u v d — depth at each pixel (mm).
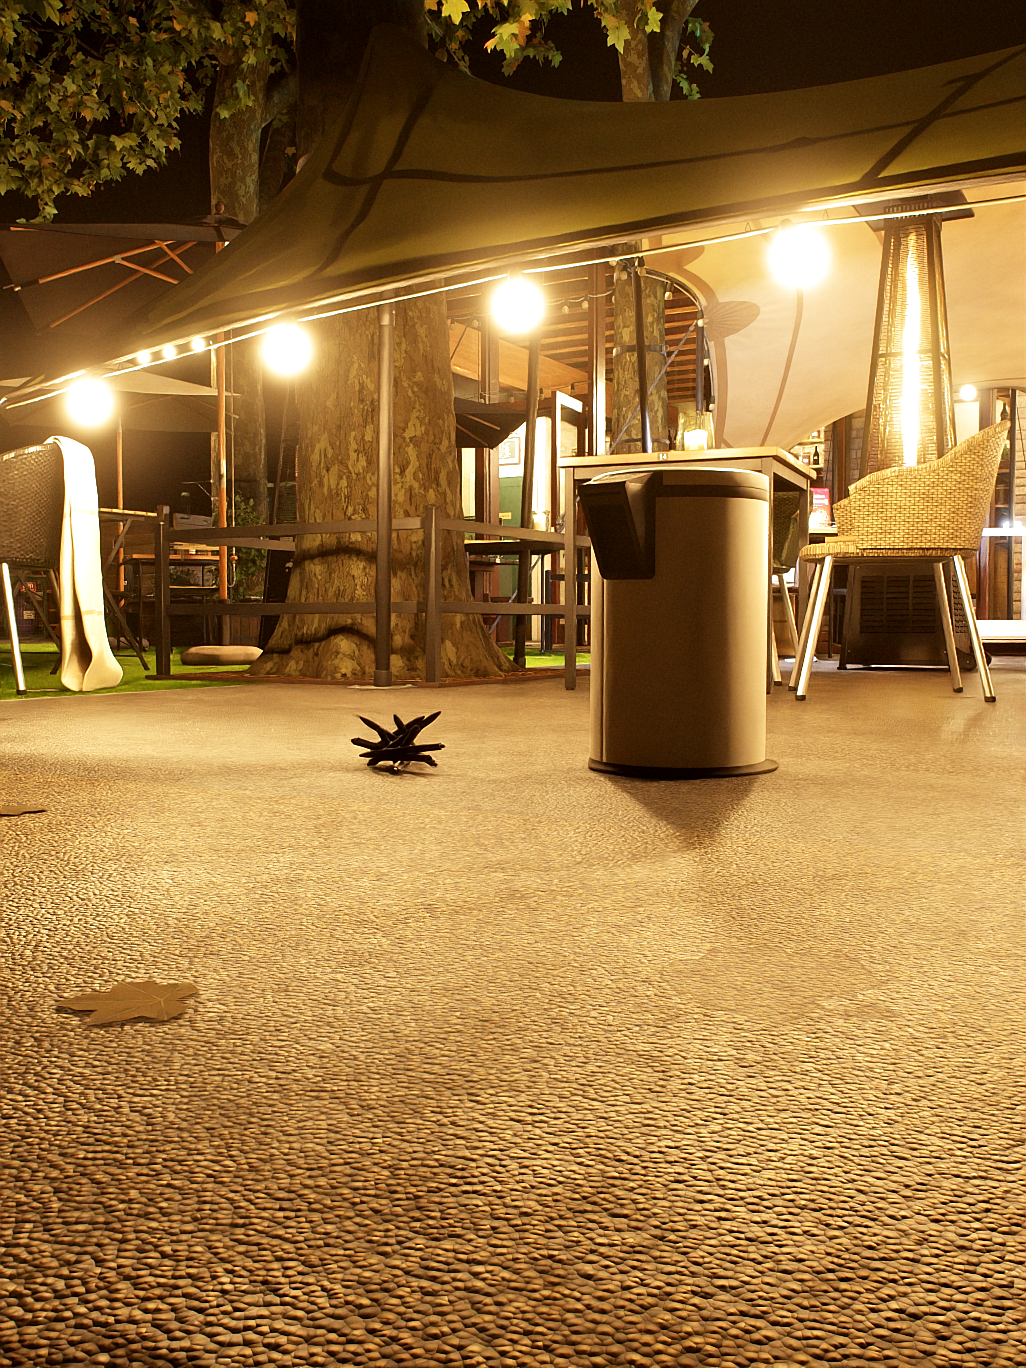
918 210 2323
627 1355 366
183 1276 410
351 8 4795
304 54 4894
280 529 4521
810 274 7484
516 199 3267
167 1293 400
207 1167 493
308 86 4870
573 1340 374
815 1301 395
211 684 4380
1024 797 1536
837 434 10769
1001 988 733
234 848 1194
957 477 3347
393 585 4646
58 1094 570
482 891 1002
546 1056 619
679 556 1714
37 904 956
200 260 6751
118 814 1408
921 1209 457
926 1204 461
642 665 1739
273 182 13107
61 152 10184
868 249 7273
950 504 3366
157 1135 524
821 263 7360
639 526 1690
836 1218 450
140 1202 463
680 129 3461
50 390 10598
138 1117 543
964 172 2317
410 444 4709
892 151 2634
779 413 9351
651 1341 373
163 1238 436
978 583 10671
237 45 11349
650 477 1706
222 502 6540
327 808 1452
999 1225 444
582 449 12377
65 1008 697
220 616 6559
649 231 2681
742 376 8700
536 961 794
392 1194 470
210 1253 425
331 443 4711
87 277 6522
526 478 5597
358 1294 399
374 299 4710
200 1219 450
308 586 4778
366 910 936
